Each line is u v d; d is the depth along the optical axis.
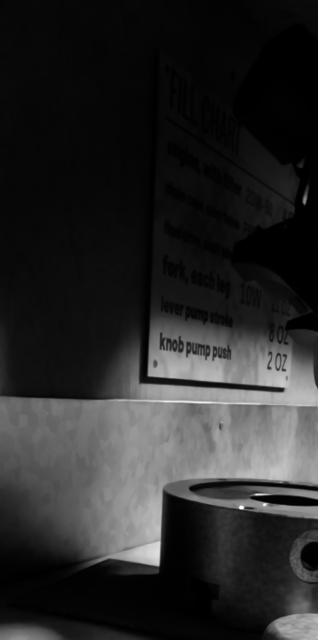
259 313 0.742
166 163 0.558
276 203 0.738
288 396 0.854
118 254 0.530
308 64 0.539
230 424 0.718
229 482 0.510
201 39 0.583
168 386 0.617
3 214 0.428
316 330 0.579
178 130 0.566
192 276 0.616
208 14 0.586
